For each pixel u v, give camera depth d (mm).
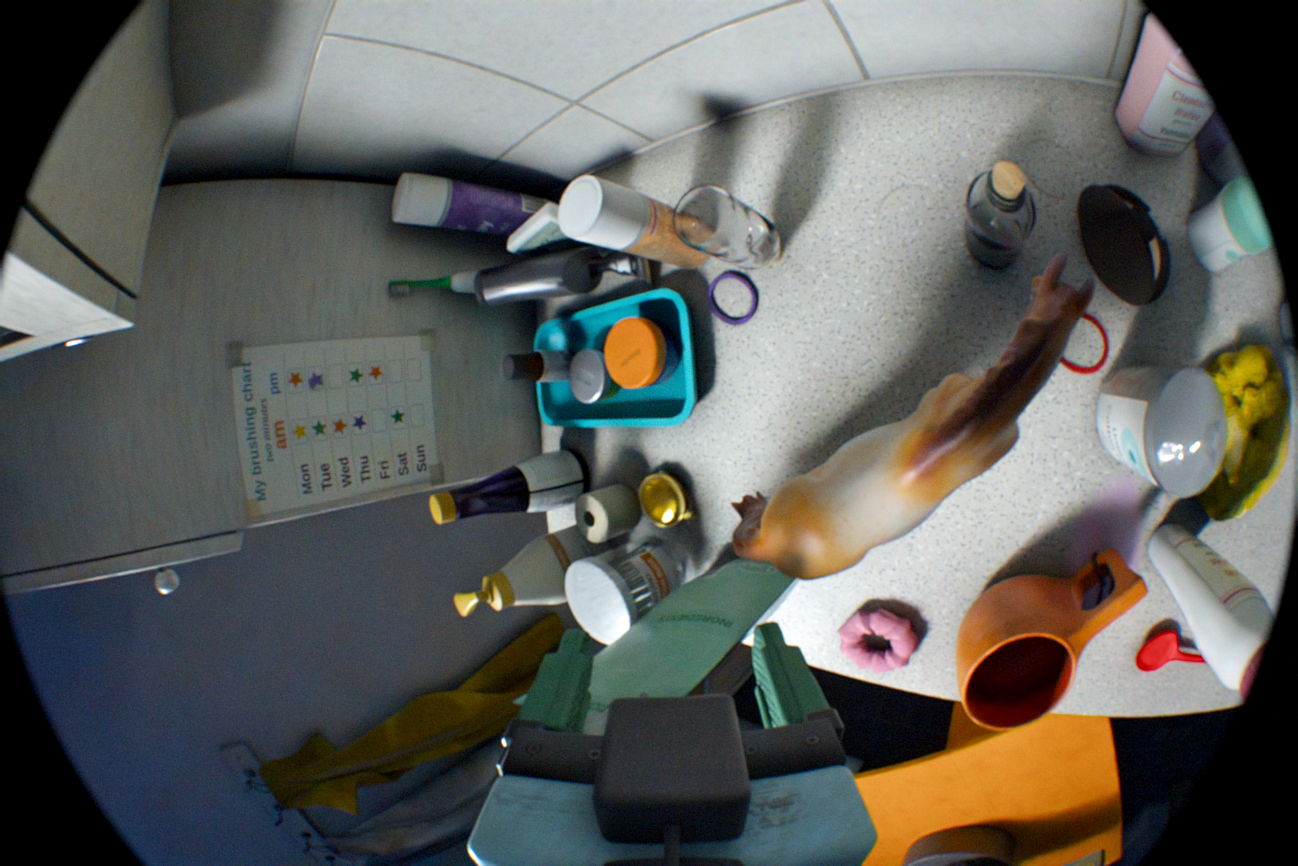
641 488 377
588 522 387
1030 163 135
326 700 593
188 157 133
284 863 325
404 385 367
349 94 171
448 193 310
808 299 266
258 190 214
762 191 272
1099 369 133
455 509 344
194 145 126
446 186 308
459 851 776
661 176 330
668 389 355
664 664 201
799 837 55
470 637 897
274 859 307
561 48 183
